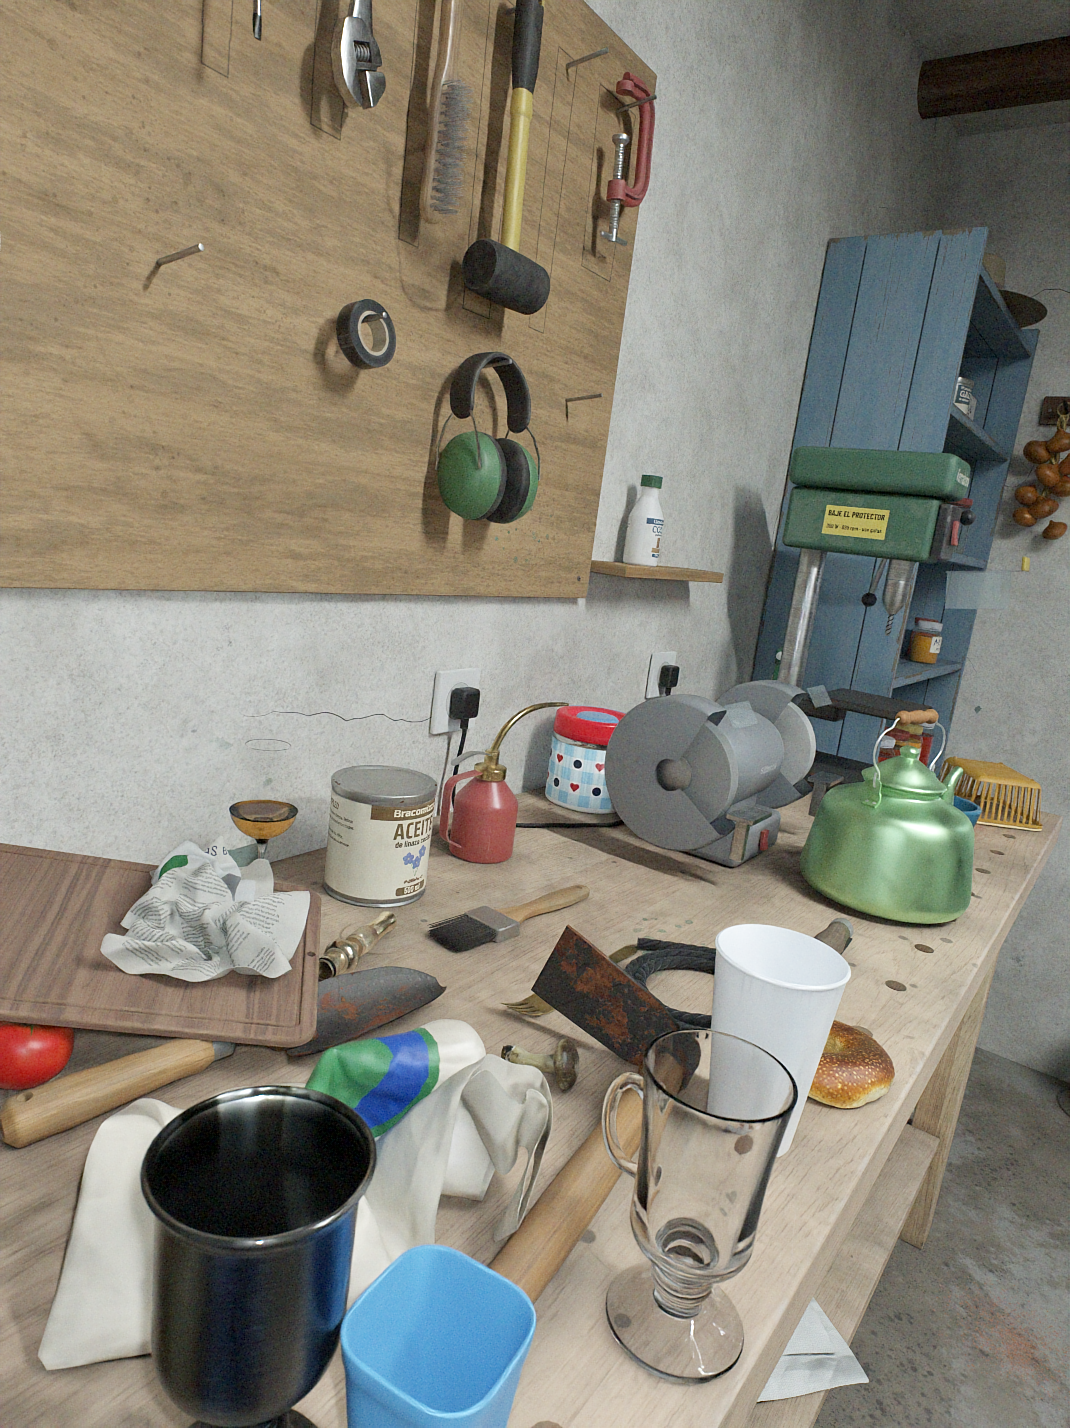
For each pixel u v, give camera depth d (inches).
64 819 31.08
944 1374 58.87
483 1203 20.99
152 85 27.46
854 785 43.67
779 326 68.79
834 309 72.55
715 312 60.29
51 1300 17.17
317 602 38.03
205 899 26.76
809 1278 20.80
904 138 81.37
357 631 40.26
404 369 38.19
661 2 48.07
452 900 37.31
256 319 32.04
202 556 32.38
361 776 37.03
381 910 35.55
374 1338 13.97
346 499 37.19
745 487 70.22
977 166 92.98
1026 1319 64.15
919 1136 67.68
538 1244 18.57
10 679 28.59
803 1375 46.27
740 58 55.76
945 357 68.12
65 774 30.75
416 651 43.66
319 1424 15.50
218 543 32.79
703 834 41.74
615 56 44.90
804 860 43.73
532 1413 16.17
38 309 26.27
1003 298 75.46
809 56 63.09
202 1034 23.42
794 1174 23.34
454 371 40.63
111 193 27.19
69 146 25.98
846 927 37.30
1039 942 96.35
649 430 56.77
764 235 63.56
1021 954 97.50
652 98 44.66
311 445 35.17
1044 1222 74.24
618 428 53.81
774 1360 19.50
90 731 31.13
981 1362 60.13
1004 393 92.06
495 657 48.95
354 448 36.94
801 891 43.36
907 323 69.46
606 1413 16.34
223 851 29.77
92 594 30.13
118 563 29.91
